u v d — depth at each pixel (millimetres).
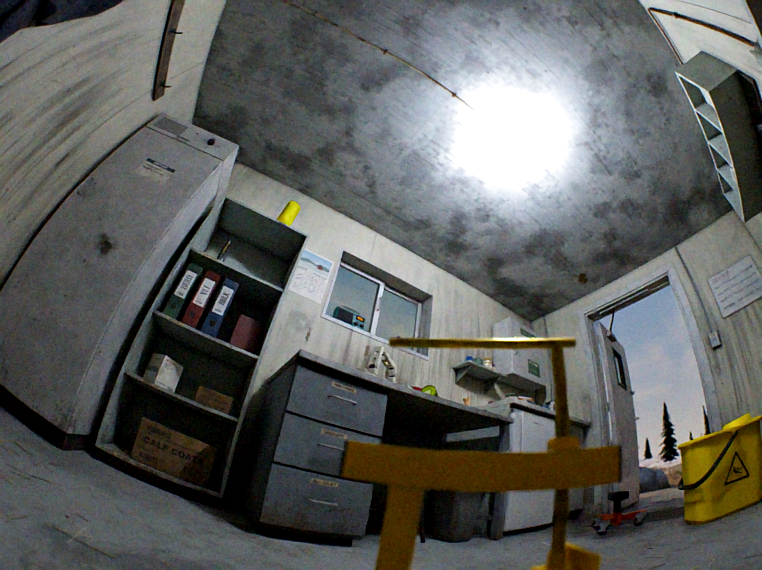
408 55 1393
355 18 1219
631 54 996
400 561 274
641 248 2191
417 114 1719
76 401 666
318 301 2055
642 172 1621
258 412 1534
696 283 1756
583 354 2644
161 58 956
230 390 1493
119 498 524
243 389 1510
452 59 1373
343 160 2087
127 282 937
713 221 1665
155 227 1087
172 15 768
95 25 420
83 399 722
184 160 1289
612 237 2190
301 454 1001
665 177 1572
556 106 1462
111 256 924
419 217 2448
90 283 834
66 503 291
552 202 2072
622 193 1823
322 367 1217
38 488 250
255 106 1741
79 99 619
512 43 1209
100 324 815
